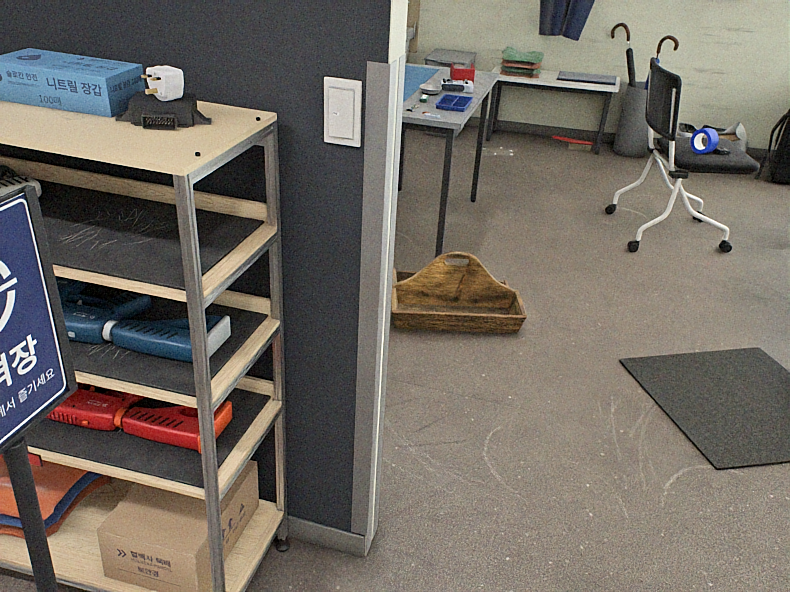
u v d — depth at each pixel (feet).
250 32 4.483
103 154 3.735
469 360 9.135
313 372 5.625
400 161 13.787
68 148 3.778
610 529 6.876
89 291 5.446
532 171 15.421
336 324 5.342
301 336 5.491
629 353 9.484
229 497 5.683
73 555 5.783
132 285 4.100
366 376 5.485
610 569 6.486
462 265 9.891
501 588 6.236
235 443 5.180
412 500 7.024
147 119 4.152
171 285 4.084
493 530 6.766
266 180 4.746
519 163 15.832
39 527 3.374
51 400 3.323
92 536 5.942
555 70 16.944
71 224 4.690
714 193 14.704
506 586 6.256
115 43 4.785
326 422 5.833
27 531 3.354
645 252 12.180
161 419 5.142
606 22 16.208
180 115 4.166
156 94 4.186
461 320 9.562
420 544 6.577
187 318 4.908
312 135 4.681
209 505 4.817
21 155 5.432
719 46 15.845
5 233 2.874
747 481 7.567
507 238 12.410
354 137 4.571
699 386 8.895
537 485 7.300
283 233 5.099
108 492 6.345
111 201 5.042
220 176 5.027
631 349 9.570
